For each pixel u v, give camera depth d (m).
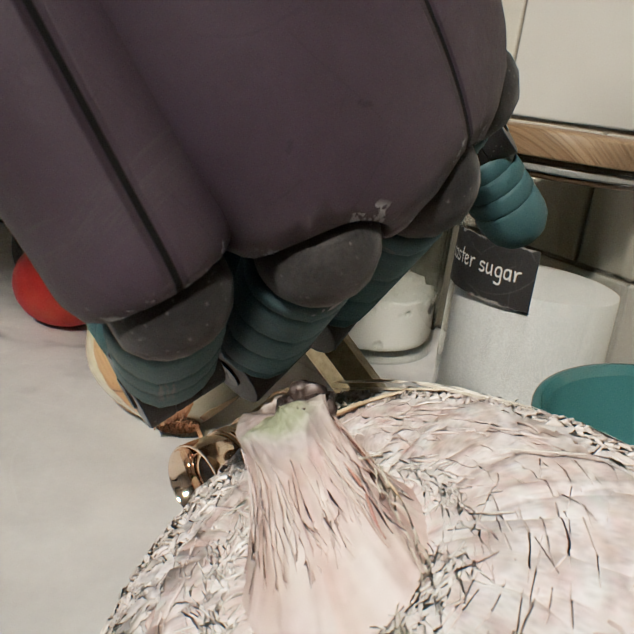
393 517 0.080
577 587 0.069
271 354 0.102
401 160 0.076
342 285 0.079
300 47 0.065
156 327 0.068
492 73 0.089
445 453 0.094
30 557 0.206
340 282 0.078
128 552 0.214
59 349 0.354
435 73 0.078
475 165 0.091
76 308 0.066
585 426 0.106
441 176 0.083
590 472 0.085
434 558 0.076
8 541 0.211
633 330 0.353
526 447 0.091
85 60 0.059
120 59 0.061
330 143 0.070
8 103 0.057
